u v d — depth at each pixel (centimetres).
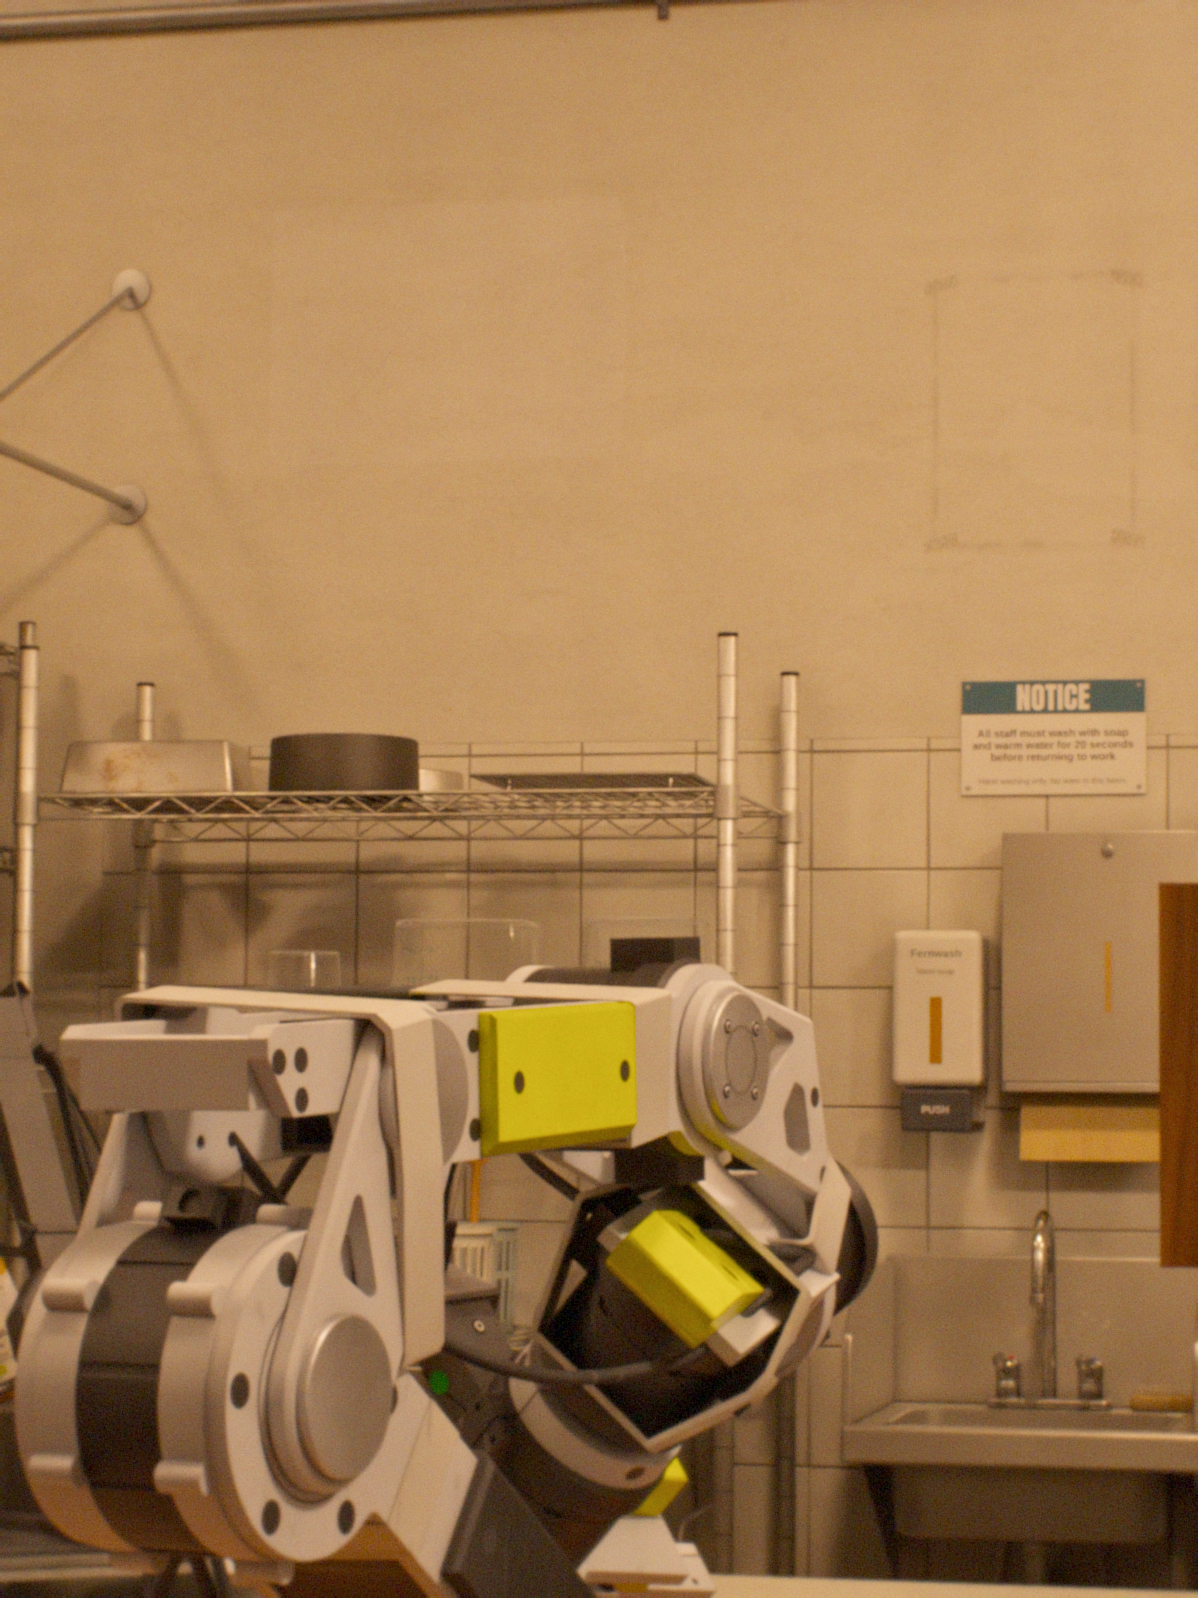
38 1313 94.8
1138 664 490.7
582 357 510.4
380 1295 96.5
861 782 497.5
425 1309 98.3
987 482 496.9
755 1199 120.9
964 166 501.0
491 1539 101.5
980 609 495.8
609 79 512.7
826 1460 491.4
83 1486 93.8
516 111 515.2
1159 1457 443.8
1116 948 478.0
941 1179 491.0
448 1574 99.9
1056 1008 479.0
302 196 521.0
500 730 508.8
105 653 522.1
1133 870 478.3
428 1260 98.3
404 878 510.1
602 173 511.9
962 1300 486.8
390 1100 96.6
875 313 502.0
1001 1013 491.1
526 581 509.7
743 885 499.8
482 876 507.8
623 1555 124.4
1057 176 498.1
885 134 503.7
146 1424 92.4
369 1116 96.3
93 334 526.2
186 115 525.7
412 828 510.4
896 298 501.6
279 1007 98.2
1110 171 496.6
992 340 498.3
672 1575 125.2
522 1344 461.8
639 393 508.3
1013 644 494.5
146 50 527.8
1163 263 494.1
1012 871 481.6
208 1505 92.3
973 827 493.8
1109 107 497.3
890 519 499.4
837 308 503.2
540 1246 502.0
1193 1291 480.5
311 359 518.9
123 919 518.4
